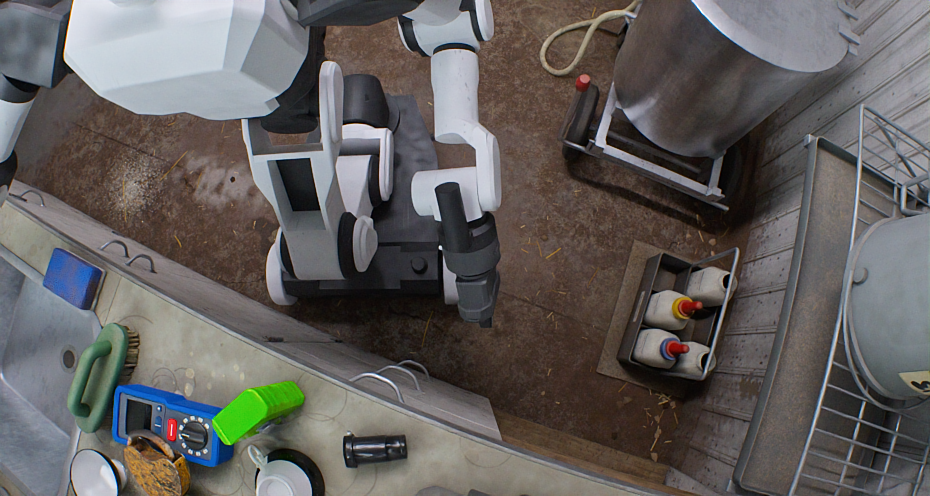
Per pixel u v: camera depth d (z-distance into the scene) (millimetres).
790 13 780
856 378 489
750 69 824
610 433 1439
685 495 945
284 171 854
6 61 372
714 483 1076
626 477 957
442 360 1488
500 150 1613
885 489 548
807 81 842
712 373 1344
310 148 822
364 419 596
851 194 689
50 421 780
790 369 638
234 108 563
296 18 445
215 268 1547
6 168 489
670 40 936
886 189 691
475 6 611
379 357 1350
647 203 1575
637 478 957
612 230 1559
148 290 630
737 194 1580
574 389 1467
